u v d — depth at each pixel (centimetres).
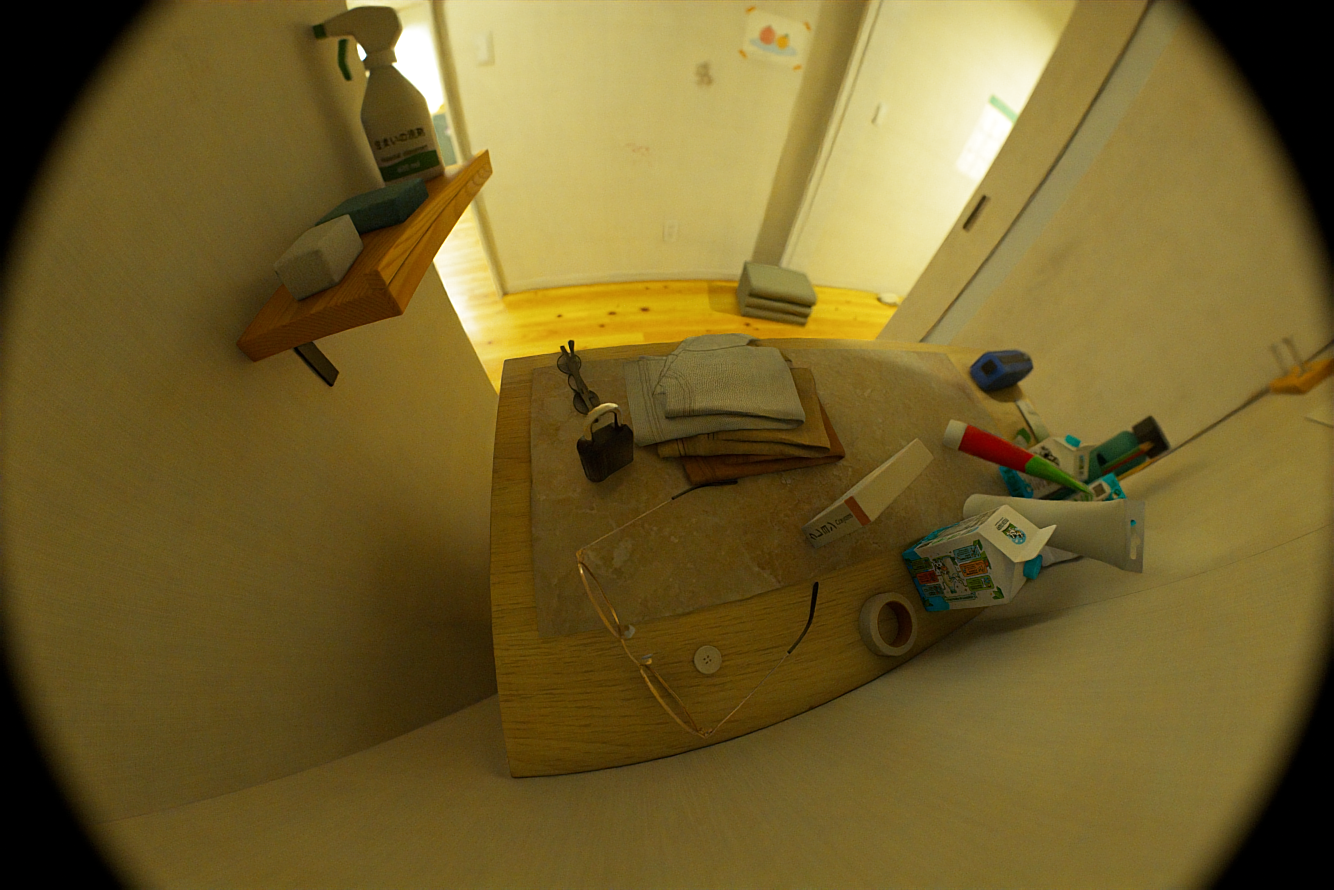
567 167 107.4
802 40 67.5
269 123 8.4
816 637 21.1
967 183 120.5
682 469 26.7
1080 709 5.4
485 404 65.5
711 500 25.6
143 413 5.4
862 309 183.9
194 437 8.8
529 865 6.9
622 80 79.9
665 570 22.5
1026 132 34.2
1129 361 31.8
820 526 22.5
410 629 28.8
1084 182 27.8
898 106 88.3
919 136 100.3
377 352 29.4
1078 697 6.0
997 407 38.0
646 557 22.8
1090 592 12.4
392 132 19.0
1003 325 62.1
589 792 13.0
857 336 166.3
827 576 23.5
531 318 145.1
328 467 21.3
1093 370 40.7
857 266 179.9
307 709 12.8
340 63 10.8
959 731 9.1
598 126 94.8
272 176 10.9
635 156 109.3
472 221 206.4
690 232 148.1
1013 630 15.4
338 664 17.4
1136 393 31.4
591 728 17.1
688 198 131.2
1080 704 5.6
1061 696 6.8
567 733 16.7
